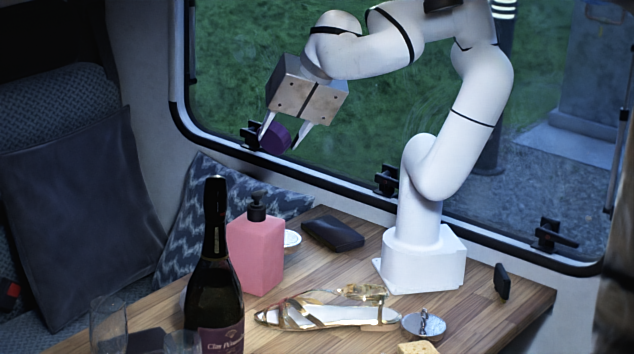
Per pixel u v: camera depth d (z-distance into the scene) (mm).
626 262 1116
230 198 2303
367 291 1855
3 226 2322
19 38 2265
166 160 2536
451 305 1915
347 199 2234
